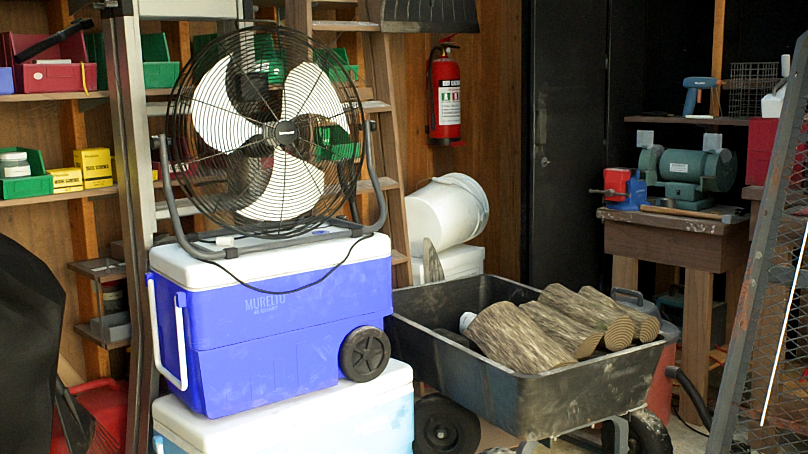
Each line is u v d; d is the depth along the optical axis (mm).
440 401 2601
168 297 2164
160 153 2058
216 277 2045
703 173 2965
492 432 2915
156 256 2208
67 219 2835
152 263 2244
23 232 2741
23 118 2693
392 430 2466
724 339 3122
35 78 2315
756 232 2250
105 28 2317
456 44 3976
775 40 3021
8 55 2369
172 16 2326
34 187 2341
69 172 2424
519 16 3887
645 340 2386
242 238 2355
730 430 2274
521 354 2210
